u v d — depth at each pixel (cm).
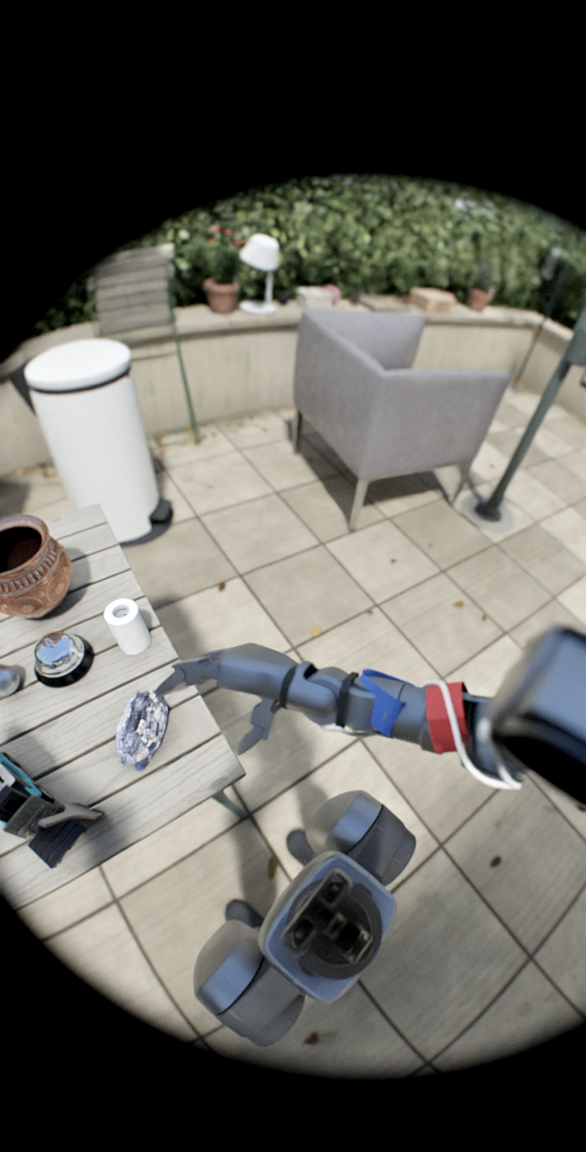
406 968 94.2
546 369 344.1
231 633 142.7
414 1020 86.8
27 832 36.8
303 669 42.2
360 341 167.8
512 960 98.8
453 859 112.9
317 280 231.3
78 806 41.3
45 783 42.9
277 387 232.5
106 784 44.6
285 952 35.3
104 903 89.0
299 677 41.5
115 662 53.7
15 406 149.0
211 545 165.3
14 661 50.4
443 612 168.6
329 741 126.8
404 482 219.3
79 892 88.8
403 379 133.4
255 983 36.2
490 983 94.5
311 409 175.4
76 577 60.3
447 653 156.3
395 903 39.9
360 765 124.2
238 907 93.8
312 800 115.4
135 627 51.2
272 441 218.9
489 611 174.1
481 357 323.2
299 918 32.5
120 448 127.3
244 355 204.6
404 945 97.4
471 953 98.6
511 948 100.7
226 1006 35.1
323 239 223.7
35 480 168.6
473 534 204.0
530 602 182.6
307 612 154.7
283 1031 35.4
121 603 50.9
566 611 184.1
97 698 51.1
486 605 175.9
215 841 103.8
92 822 41.9
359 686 40.9
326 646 147.3
